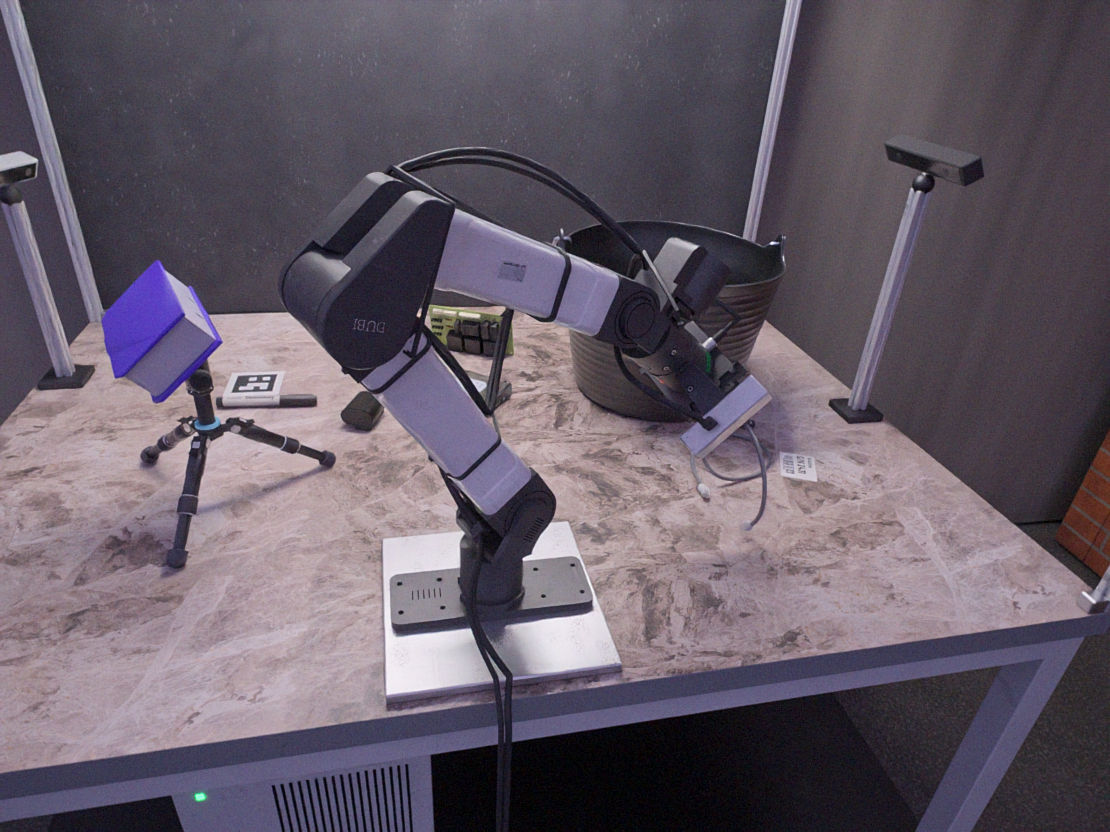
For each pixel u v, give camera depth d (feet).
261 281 4.403
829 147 4.858
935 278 5.514
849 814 3.580
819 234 5.165
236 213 4.184
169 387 2.324
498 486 2.048
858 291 5.455
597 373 3.503
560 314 1.924
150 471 2.971
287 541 2.635
